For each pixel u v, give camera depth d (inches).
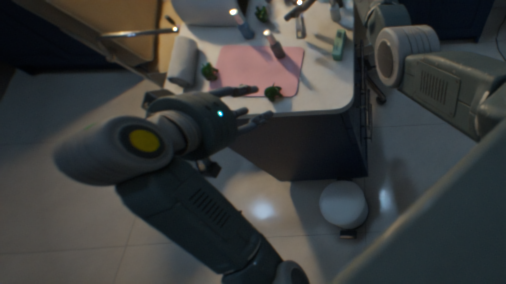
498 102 9.72
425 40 16.17
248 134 32.34
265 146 35.93
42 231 52.80
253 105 26.71
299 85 27.44
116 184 12.31
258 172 55.99
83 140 10.65
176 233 13.28
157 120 12.99
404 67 15.79
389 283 4.08
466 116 12.18
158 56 44.18
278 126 30.78
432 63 13.40
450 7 56.68
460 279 4.08
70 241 51.98
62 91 64.26
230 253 14.36
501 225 4.35
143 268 49.83
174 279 48.99
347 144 36.59
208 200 14.04
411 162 55.94
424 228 4.37
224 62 28.57
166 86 27.75
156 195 11.97
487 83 10.56
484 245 4.25
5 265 50.76
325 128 31.81
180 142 13.63
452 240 4.29
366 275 4.13
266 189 54.61
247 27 28.55
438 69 13.05
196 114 14.50
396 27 16.24
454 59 12.43
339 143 36.14
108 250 51.17
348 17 30.66
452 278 4.09
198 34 30.20
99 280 49.37
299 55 28.68
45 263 50.71
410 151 56.84
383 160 56.26
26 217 53.85
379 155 56.69
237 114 21.54
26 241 52.22
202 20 29.76
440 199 4.53
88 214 53.73
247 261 15.15
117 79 65.29
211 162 17.58
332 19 30.36
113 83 64.89
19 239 52.38
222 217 14.50
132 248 51.16
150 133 12.01
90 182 11.51
